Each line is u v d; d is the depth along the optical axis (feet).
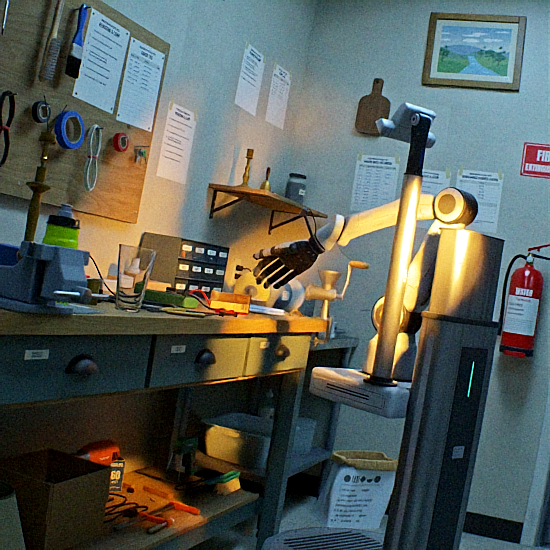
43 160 5.964
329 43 13.078
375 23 12.850
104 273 8.600
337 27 13.067
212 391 11.458
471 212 7.109
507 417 11.379
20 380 4.612
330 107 12.927
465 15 12.284
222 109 10.665
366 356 7.320
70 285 4.525
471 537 11.109
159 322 5.860
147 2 8.657
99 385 5.413
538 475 11.072
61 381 4.999
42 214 7.498
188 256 9.274
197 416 11.102
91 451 7.711
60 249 4.505
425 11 12.589
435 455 6.450
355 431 12.111
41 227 7.508
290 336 8.733
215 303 7.790
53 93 7.266
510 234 11.708
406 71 12.570
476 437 6.804
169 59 9.260
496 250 6.910
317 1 13.252
